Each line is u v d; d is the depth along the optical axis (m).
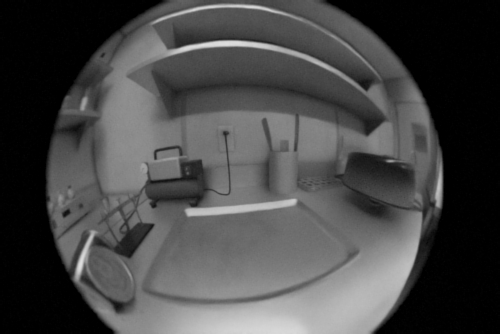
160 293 0.084
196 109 0.436
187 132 0.461
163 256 0.150
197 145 0.486
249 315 0.076
